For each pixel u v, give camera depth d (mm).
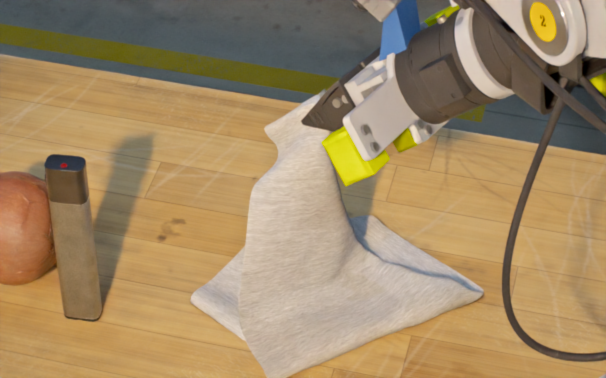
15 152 1226
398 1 939
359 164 922
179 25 2711
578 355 905
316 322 1080
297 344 1064
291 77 2606
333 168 1050
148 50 2659
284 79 2602
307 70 2620
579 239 1156
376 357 1073
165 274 1130
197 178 1204
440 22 944
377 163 927
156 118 1256
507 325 1094
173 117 1256
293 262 1071
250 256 1049
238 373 1062
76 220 1037
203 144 1233
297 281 1086
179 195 1190
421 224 1167
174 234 1159
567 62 832
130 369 1064
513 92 927
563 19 818
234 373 1062
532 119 2530
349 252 1115
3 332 1088
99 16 2730
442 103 931
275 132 1050
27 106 1267
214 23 2715
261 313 1072
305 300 1094
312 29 2702
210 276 1128
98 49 2661
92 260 1062
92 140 1236
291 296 1087
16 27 2708
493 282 1124
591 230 1163
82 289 1076
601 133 2505
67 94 1278
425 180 1203
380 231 1159
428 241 1154
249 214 1040
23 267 1083
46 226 1085
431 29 948
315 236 1069
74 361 1069
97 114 1259
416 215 1174
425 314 1086
